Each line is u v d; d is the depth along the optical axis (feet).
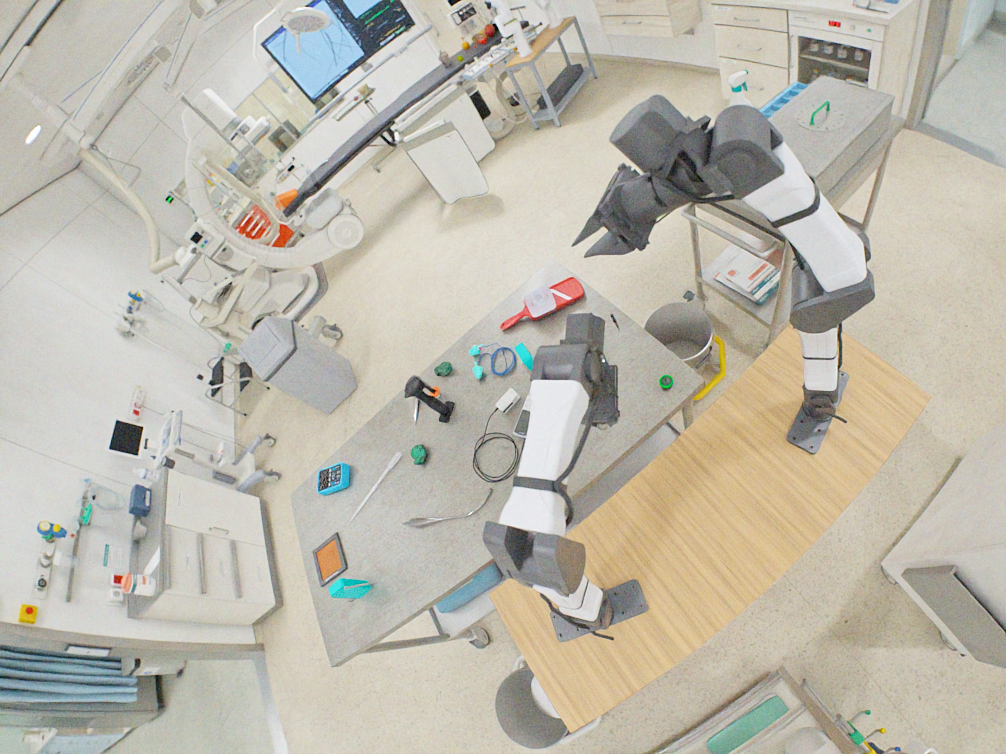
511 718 3.839
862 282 1.138
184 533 6.266
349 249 13.437
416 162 10.080
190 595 5.491
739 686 3.617
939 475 3.456
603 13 9.023
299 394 8.571
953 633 2.175
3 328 5.386
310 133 15.107
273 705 6.214
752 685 3.553
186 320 12.433
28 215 7.229
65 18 3.470
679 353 5.733
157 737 7.178
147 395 8.820
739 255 5.161
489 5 9.356
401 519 3.452
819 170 2.734
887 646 2.993
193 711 7.055
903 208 5.031
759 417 2.406
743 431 2.420
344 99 14.914
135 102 10.341
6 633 2.921
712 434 2.515
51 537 4.306
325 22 6.857
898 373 2.025
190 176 8.721
